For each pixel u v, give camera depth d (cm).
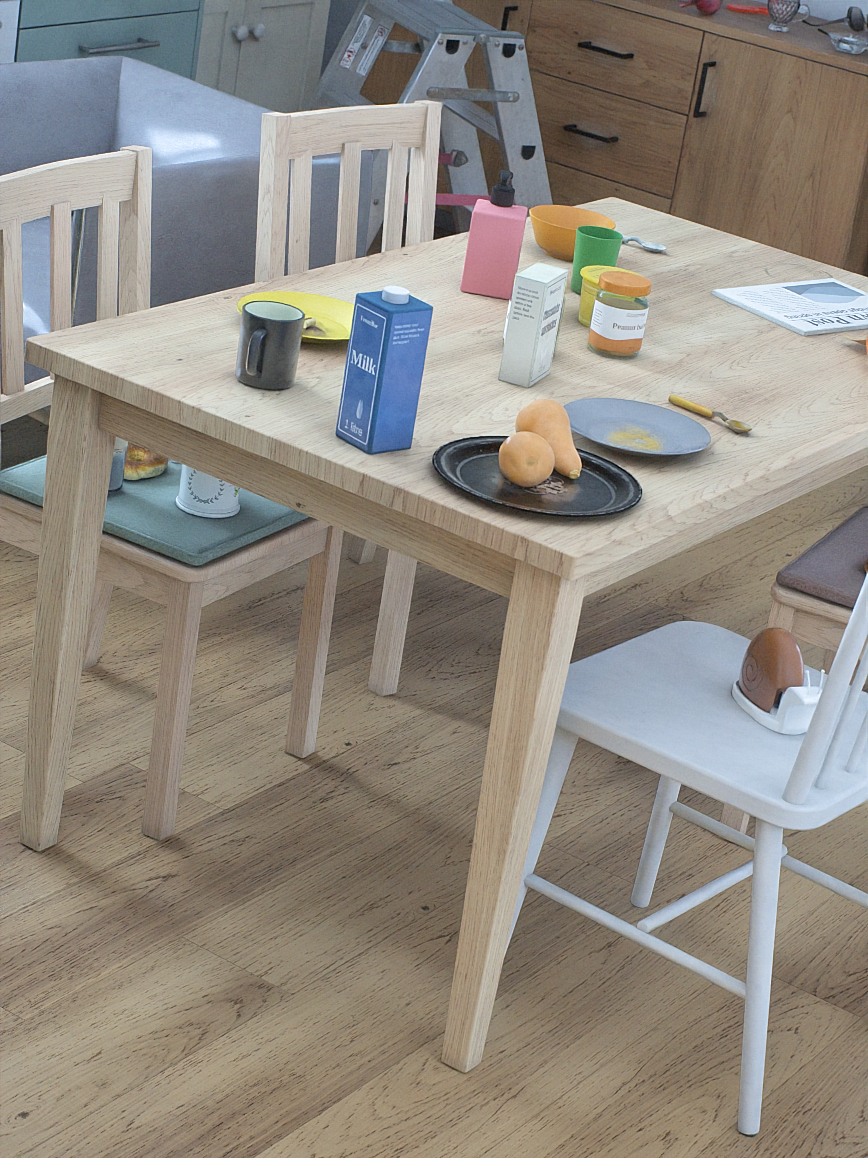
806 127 604.1
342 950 363.1
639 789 422.4
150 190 403.1
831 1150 336.5
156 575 372.3
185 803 395.0
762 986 331.0
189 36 589.6
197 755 409.8
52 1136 314.1
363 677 445.2
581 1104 337.4
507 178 390.8
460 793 411.6
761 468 343.7
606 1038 352.7
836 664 313.4
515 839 326.2
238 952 358.5
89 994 343.4
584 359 375.2
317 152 443.6
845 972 378.7
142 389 337.0
